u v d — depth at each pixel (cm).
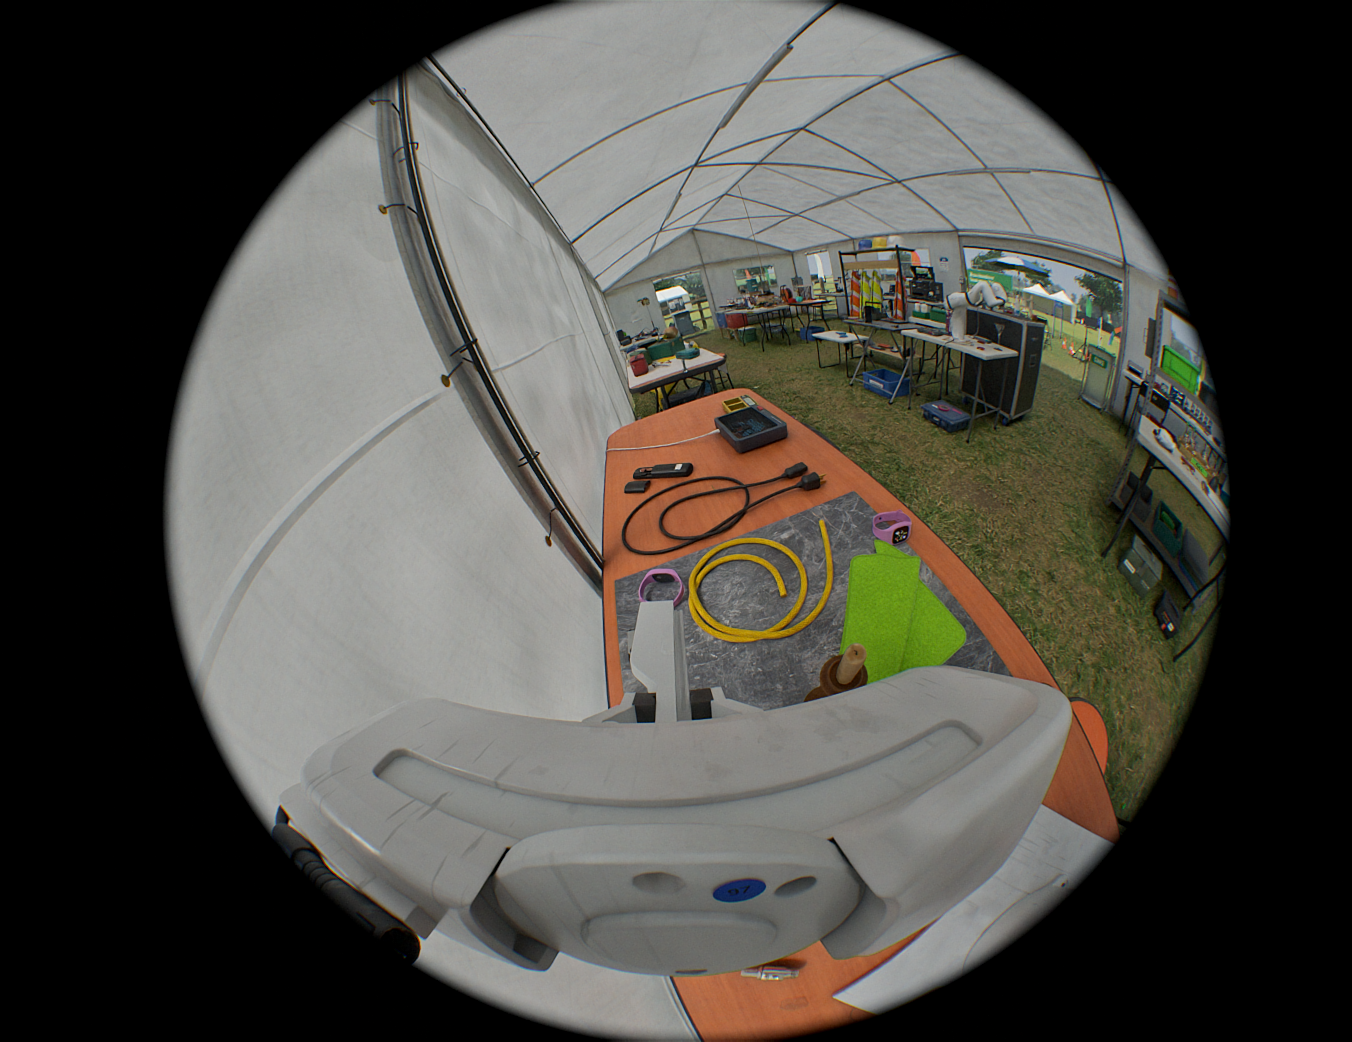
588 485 76.7
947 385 210.6
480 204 33.7
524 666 27.3
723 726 7.1
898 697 6.7
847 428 208.6
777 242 622.1
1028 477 117.3
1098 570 56.5
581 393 102.2
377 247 10.6
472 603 23.6
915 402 216.6
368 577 12.5
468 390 31.1
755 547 51.0
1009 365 129.0
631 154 102.0
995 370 145.0
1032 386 131.8
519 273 59.5
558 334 90.4
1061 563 73.9
